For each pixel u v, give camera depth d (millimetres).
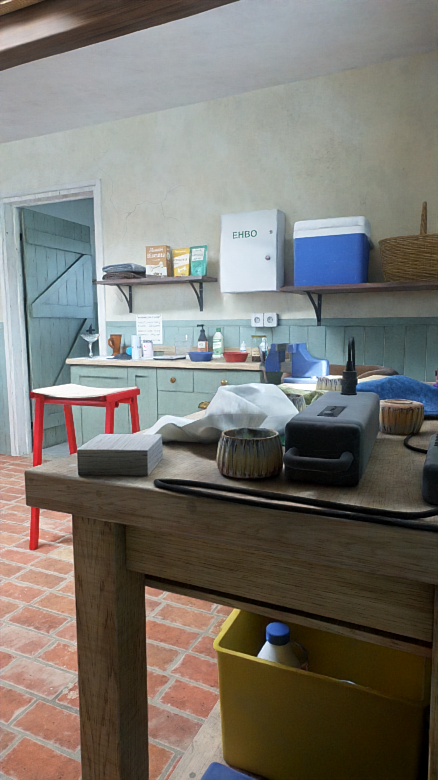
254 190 3125
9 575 2208
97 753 713
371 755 842
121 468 627
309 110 2933
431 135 2689
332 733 865
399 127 2748
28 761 1274
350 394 792
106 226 3611
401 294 2842
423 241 2452
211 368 2822
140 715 737
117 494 601
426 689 827
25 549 2464
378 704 824
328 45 2579
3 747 1316
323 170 2940
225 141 3167
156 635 1772
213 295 3324
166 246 3295
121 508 601
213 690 1509
